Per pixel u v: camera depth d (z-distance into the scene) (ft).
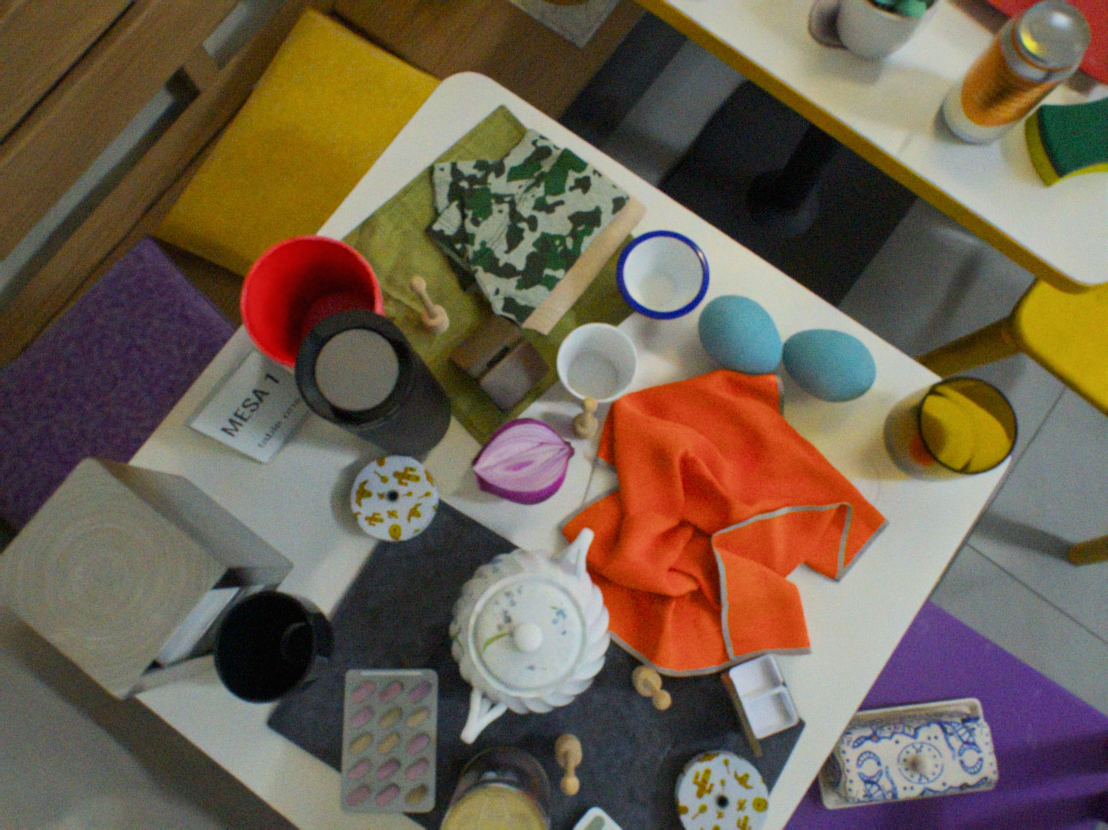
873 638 2.135
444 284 2.299
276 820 2.710
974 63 2.204
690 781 2.007
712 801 2.001
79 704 2.529
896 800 2.970
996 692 3.087
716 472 2.172
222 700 2.099
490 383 2.153
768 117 4.972
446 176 2.341
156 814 2.296
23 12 2.490
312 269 2.125
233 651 1.945
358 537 2.175
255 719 2.091
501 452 2.060
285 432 2.184
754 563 2.113
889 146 2.384
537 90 3.445
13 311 3.262
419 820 2.038
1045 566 4.563
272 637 2.086
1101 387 3.301
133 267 3.074
